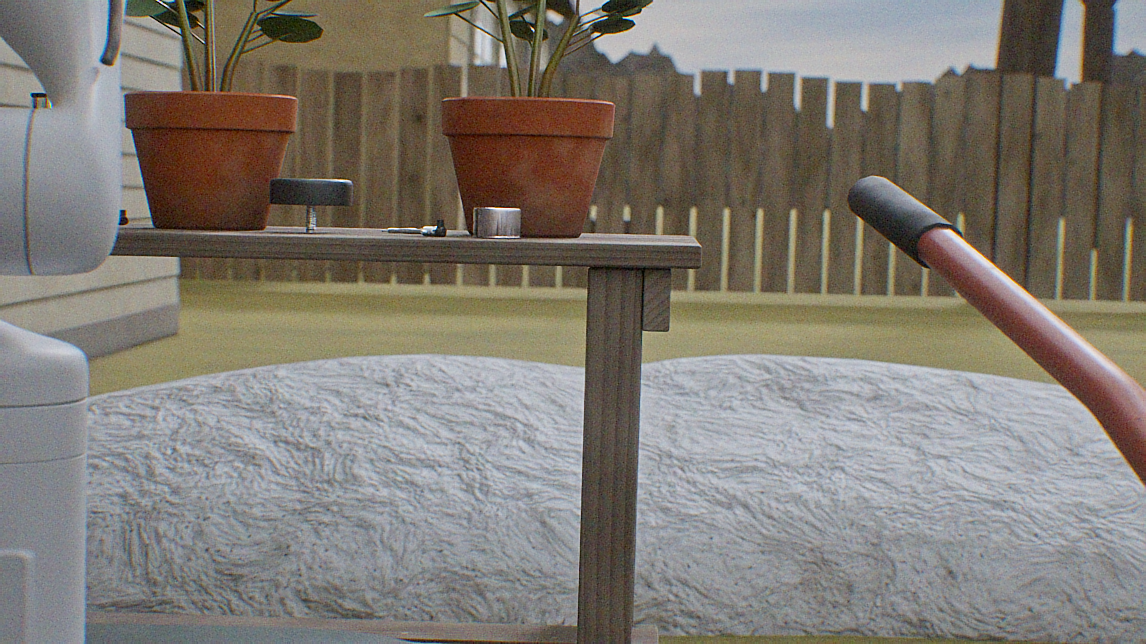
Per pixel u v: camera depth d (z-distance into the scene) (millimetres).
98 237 982
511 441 2719
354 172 10191
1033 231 10074
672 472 2700
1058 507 2664
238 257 1449
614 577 1464
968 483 2703
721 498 2653
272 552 2494
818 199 10106
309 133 10186
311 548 2501
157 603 2457
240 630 1245
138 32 6601
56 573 996
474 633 1619
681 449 2764
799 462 2741
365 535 2522
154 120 1538
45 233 972
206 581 2470
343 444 2662
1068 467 2783
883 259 10114
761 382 3033
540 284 10194
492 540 2540
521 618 2483
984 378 3101
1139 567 2573
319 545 2505
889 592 2545
